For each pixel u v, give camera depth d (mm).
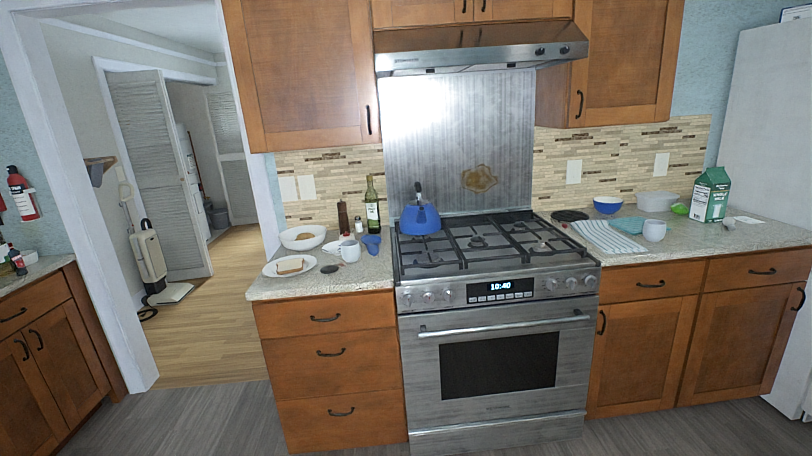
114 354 2005
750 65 1602
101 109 2843
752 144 1632
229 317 2835
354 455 1609
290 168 1740
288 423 1456
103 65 2879
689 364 1505
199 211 4490
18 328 1493
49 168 1652
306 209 1809
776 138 1523
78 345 1787
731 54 1714
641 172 1869
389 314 1326
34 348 1554
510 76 1679
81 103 2647
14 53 1495
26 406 1496
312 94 1352
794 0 1652
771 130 1540
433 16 1290
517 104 1721
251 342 2494
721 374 1548
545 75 1588
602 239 1446
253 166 1720
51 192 1703
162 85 3028
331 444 1506
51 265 1658
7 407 1419
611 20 1339
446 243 1608
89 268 1821
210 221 5529
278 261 1454
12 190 1617
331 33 1292
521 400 1443
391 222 1869
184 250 3468
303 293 1256
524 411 1463
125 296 1993
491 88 1690
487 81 1679
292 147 1401
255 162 1713
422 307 1283
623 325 1425
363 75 1336
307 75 1330
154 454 1671
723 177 1506
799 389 1505
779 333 1490
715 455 1463
